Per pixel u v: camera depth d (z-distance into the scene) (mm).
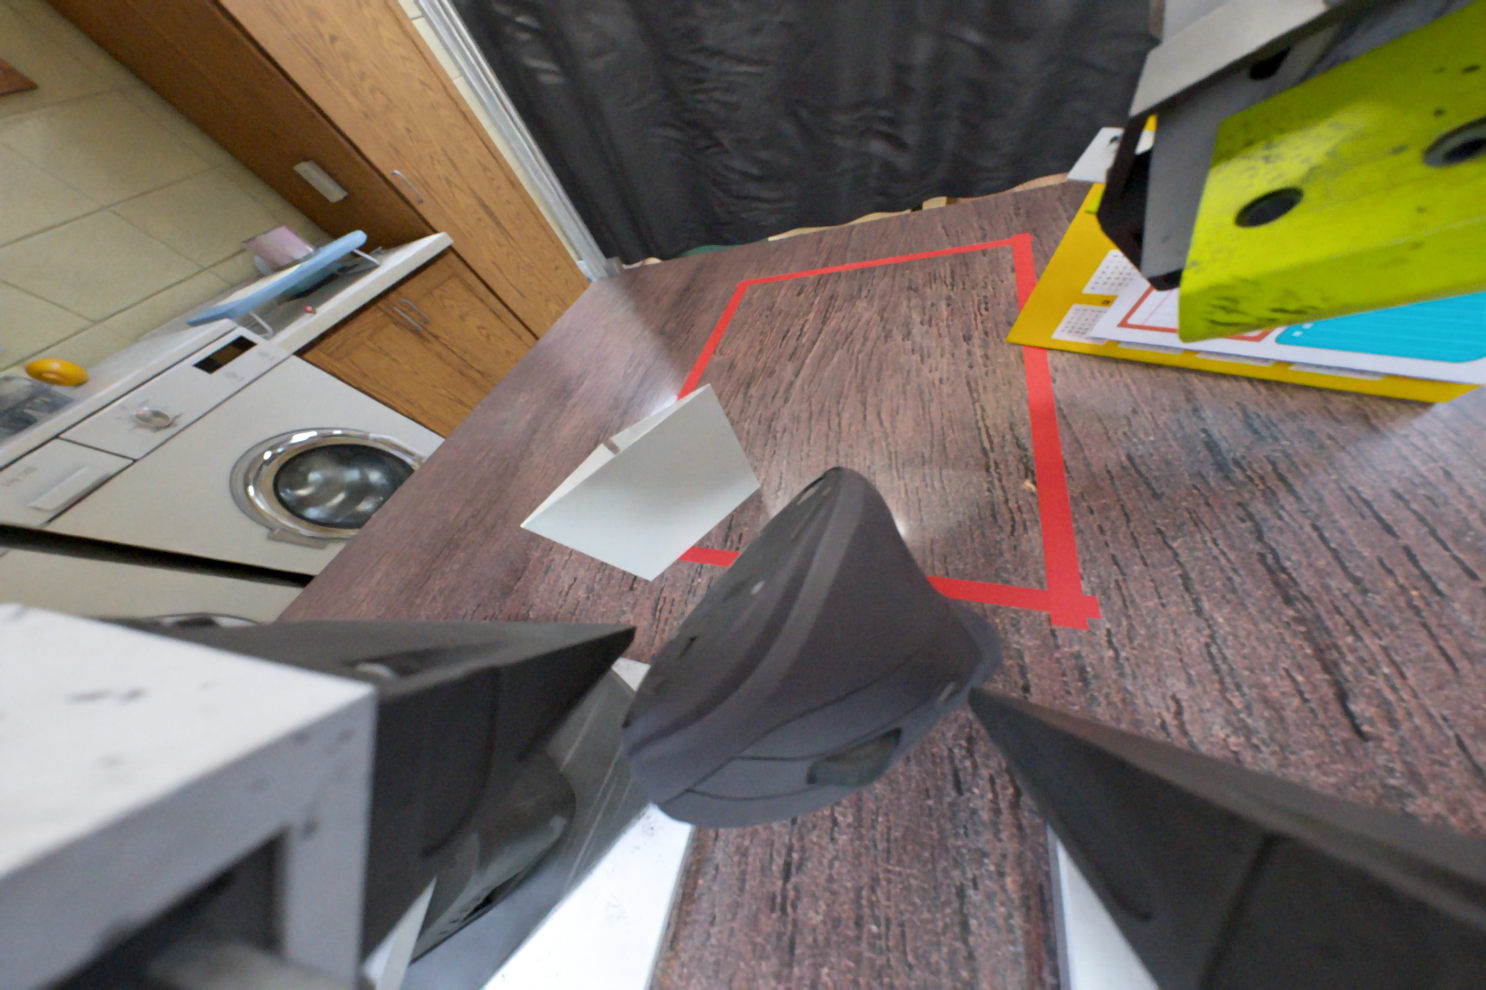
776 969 163
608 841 188
